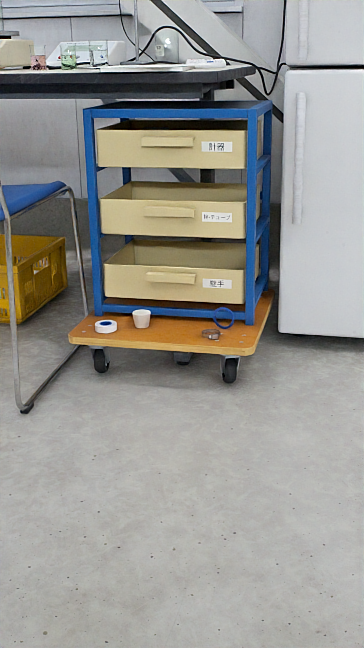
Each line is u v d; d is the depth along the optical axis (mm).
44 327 2242
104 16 2669
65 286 2569
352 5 1738
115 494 1389
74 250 2983
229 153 1748
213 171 2133
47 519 1318
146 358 2003
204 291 1875
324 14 1757
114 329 1840
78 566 1196
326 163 1868
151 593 1133
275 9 2538
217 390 1807
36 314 2355
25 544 1252
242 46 2347
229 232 1811
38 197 1745
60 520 1314
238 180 2757
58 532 1282
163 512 1332
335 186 1882
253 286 1832
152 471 1463
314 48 1786
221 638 1044
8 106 2856
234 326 1863
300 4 1707
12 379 1888
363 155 1842
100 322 1857
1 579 1169
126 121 2024
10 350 2073
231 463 1487
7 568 1194
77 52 2085
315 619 1076
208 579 1161
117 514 1329
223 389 1812
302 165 1826
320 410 1698
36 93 1834
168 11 2370
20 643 1042
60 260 2532
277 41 2570
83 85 1802
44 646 1036
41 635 1055
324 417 1666
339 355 2001
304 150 1869
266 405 1727
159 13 2368
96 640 1045
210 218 1809
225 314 1874
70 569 1189
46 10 2755
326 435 1588
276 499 1365
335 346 2062
